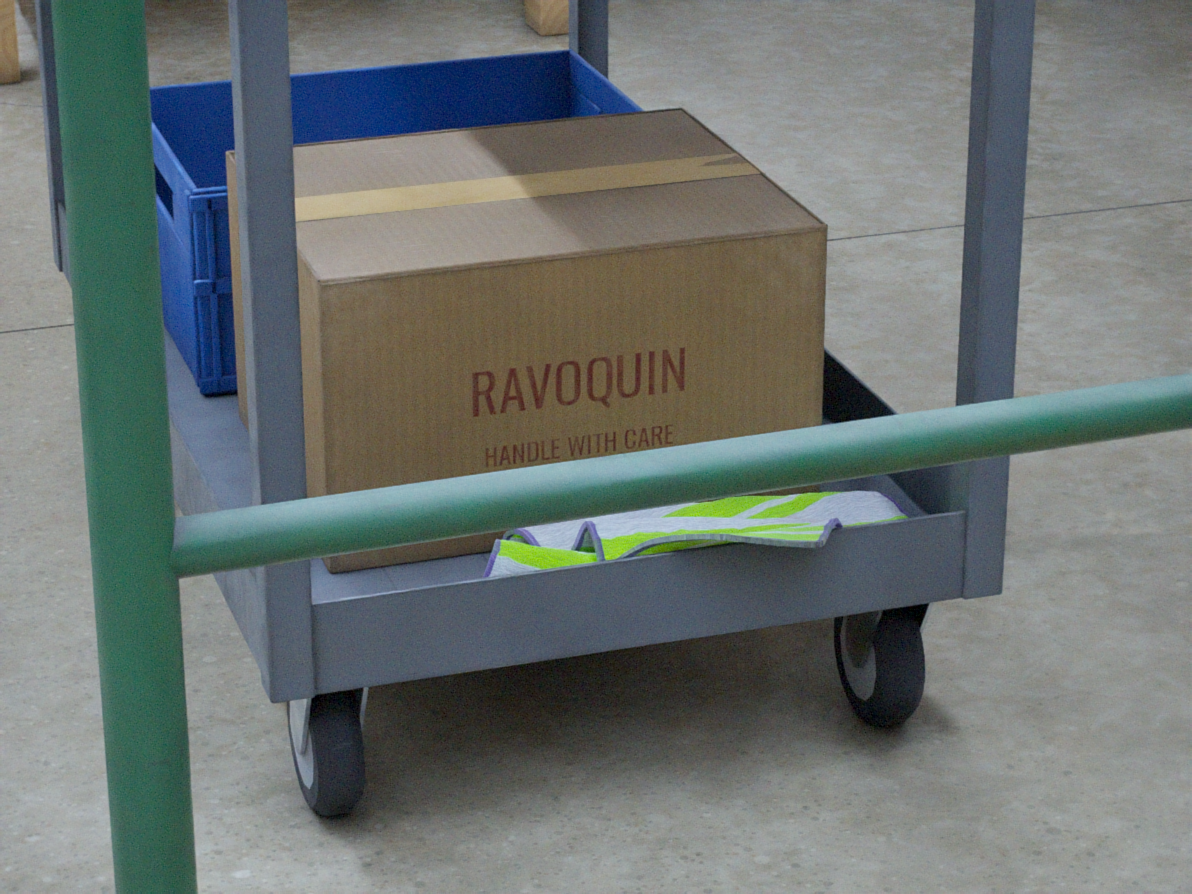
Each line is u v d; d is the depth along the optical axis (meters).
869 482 2.093
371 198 2.028
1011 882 1.863
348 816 1.938
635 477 1.022
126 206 0.921
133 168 0.918
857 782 1.978
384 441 1.934
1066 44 3.613
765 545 1.890
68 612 2.210
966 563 1.939
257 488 1.773
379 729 2.045
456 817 1.937
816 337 2.005
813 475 1.045
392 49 3.596
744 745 2.024
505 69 2.501
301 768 1.938
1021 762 2.002
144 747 0.991
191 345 2.260
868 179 3.139
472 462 1.959
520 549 1.915
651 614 1.883
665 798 1.959
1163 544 2.315
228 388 2.236
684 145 2.138
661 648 2.155
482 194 2.036
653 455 1.029
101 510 0.961
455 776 1.986
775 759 2.006
